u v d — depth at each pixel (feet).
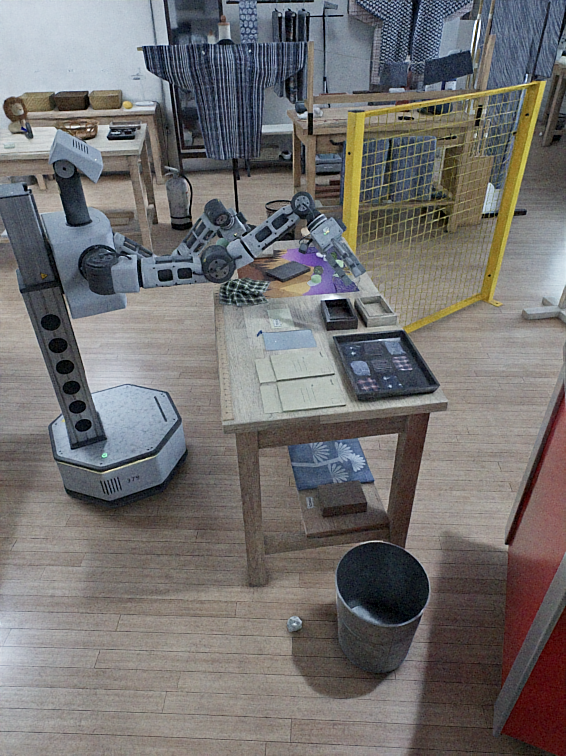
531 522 4.802
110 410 7.154
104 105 17.338
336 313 5.840
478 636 5.455
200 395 8.800
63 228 5.328
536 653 3.570
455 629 5.517
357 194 7.585
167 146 18.993
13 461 7.611
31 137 12.724
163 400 7.314
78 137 12.133
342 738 4.732
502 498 6.924
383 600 5.658
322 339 5.453
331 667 5.223
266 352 5.270
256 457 4.794
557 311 10.642
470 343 9.981
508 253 13.365
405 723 4.822
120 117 17.375
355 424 4.825
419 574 5.066
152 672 5.212
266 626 5.567
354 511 5.823
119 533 6.559
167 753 4.662
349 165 7.341
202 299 11.594
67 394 6.149
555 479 4.212
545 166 19.808
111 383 9.112
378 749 4.662
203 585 5.963
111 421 6.967
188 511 6.820
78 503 6.959
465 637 5.448
